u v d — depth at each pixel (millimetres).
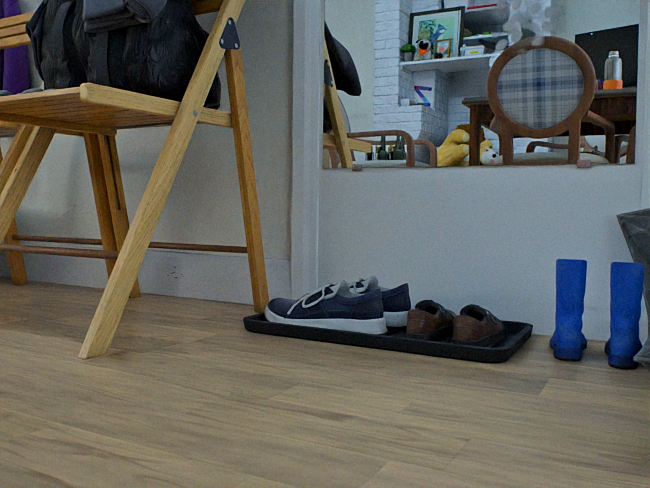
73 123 1450
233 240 1615
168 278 1710
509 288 1280
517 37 1243
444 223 1339
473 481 583
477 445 671
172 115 1205
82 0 1253
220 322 1346
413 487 570
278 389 867
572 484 577
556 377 940
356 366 995
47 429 701
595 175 1192
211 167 1638
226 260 1613
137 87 1212
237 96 1346
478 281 1310
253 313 1461
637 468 612
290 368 979
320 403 809
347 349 1111
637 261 1127
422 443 676
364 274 1435
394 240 1396
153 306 1540
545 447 666
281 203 1540
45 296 1676
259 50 1550
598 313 1201
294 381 907
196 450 649
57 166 1925
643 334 1157
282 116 1527
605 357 1067
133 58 1202
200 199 1661
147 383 887
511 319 1281
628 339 984
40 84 1946
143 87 1211
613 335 1001
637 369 989
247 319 1246
